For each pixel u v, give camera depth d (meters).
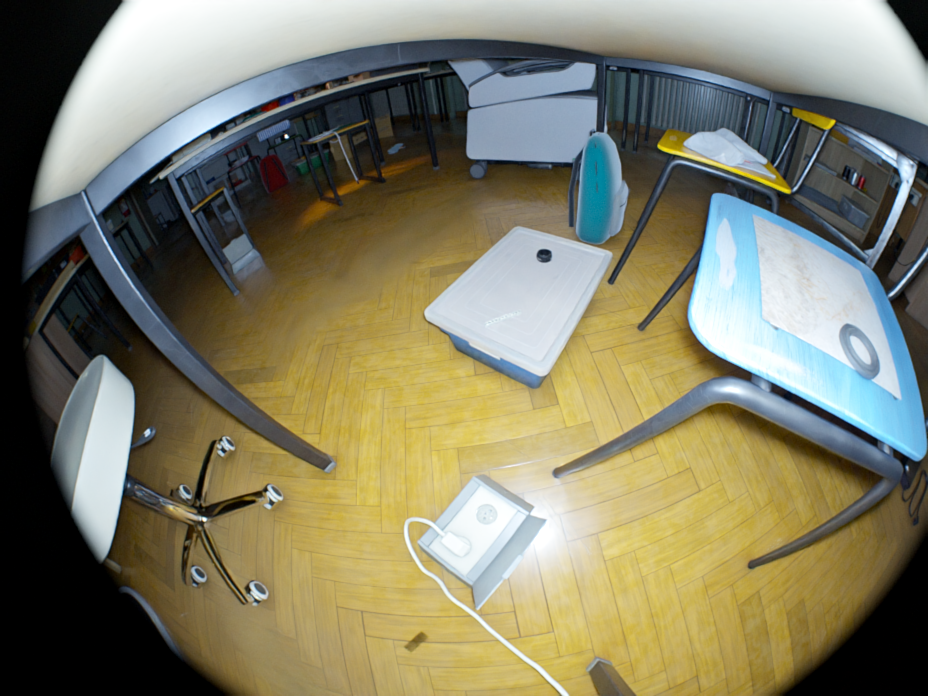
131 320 1.034
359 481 0.507
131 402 0.180
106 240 0.098
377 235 1.260
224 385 0.286
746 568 0.271
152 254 2.182
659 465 0.492
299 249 1.273
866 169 0.909
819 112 0.261
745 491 0.397
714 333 0.194
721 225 0.313
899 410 0.081
